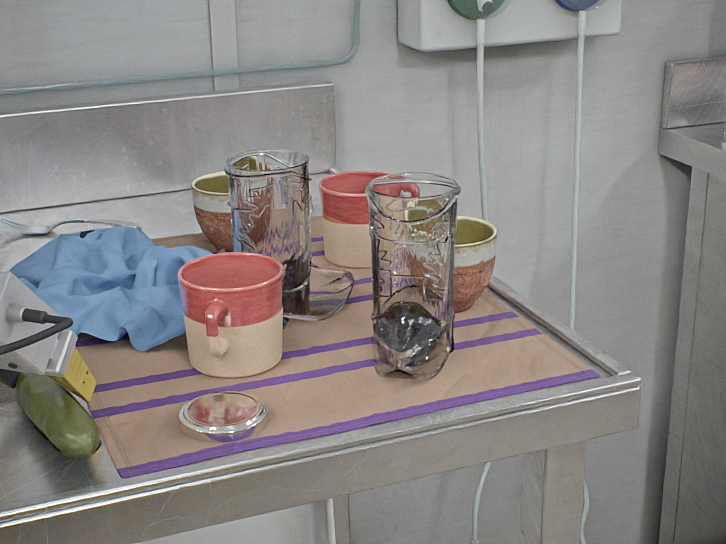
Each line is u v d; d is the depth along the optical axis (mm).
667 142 1732
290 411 901
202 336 946
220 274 1003
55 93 1390
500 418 892
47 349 796
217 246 1235
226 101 1452
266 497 833
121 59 1407
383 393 928
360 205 1163
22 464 833
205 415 873
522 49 1613
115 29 1392
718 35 1732
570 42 1639
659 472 1983
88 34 1382
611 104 1699
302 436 864
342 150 1559
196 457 837
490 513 1868
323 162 1529
